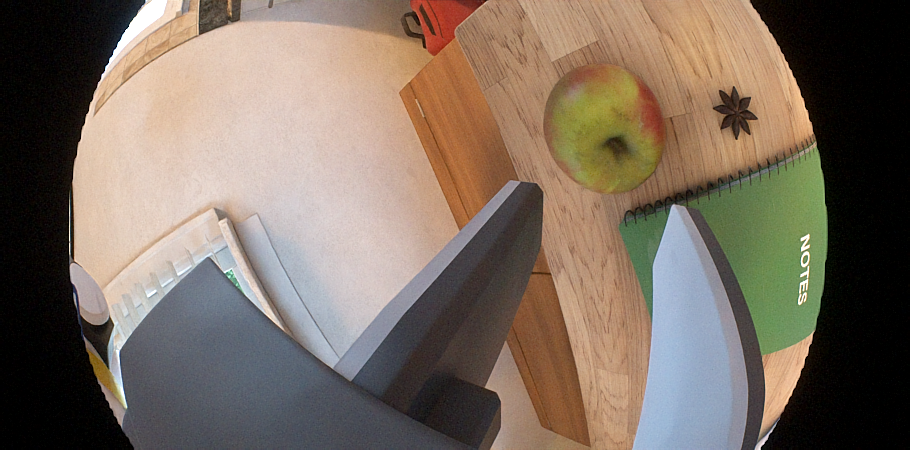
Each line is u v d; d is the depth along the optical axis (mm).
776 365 78
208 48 440
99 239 255
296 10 586
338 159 683
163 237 408
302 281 616
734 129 87
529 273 66
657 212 149
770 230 81
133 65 254
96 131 193
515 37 175
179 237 423
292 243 608
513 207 54
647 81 124
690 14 75
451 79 615
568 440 1171
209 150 483
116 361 68
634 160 117
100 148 230
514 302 56
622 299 211
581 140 119
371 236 729
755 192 86
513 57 186
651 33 104
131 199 342
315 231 643
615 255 201
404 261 782
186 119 435
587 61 147
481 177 707
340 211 683
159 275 385
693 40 85
